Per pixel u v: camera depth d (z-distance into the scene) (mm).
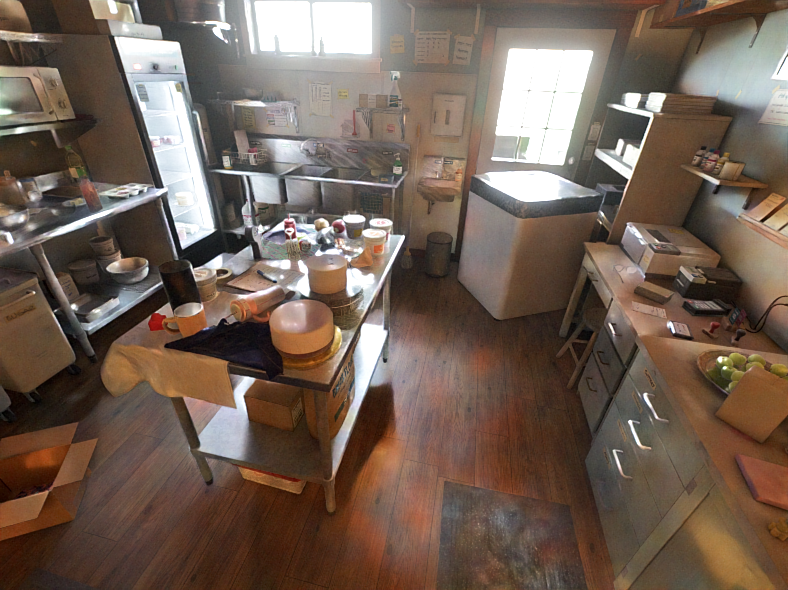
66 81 2519
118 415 2040
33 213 2173
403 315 2978
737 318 1634
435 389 2290
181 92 2883
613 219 2582
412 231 3806
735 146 2005
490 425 2068
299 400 1661
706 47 2401
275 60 3252
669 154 2179
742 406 988
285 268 1696
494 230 2775
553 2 2480
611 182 3107
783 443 979
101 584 1379
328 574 1431
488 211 2818
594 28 2700
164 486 1707
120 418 2024
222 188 3840
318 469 1507
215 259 2798
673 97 2109
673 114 2073
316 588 1391
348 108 3334
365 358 2101
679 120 2087
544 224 2564
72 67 2460
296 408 1643
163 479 1735
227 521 1585
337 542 1529
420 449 1920
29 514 1379
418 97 3169
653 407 1259
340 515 1622
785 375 1159
